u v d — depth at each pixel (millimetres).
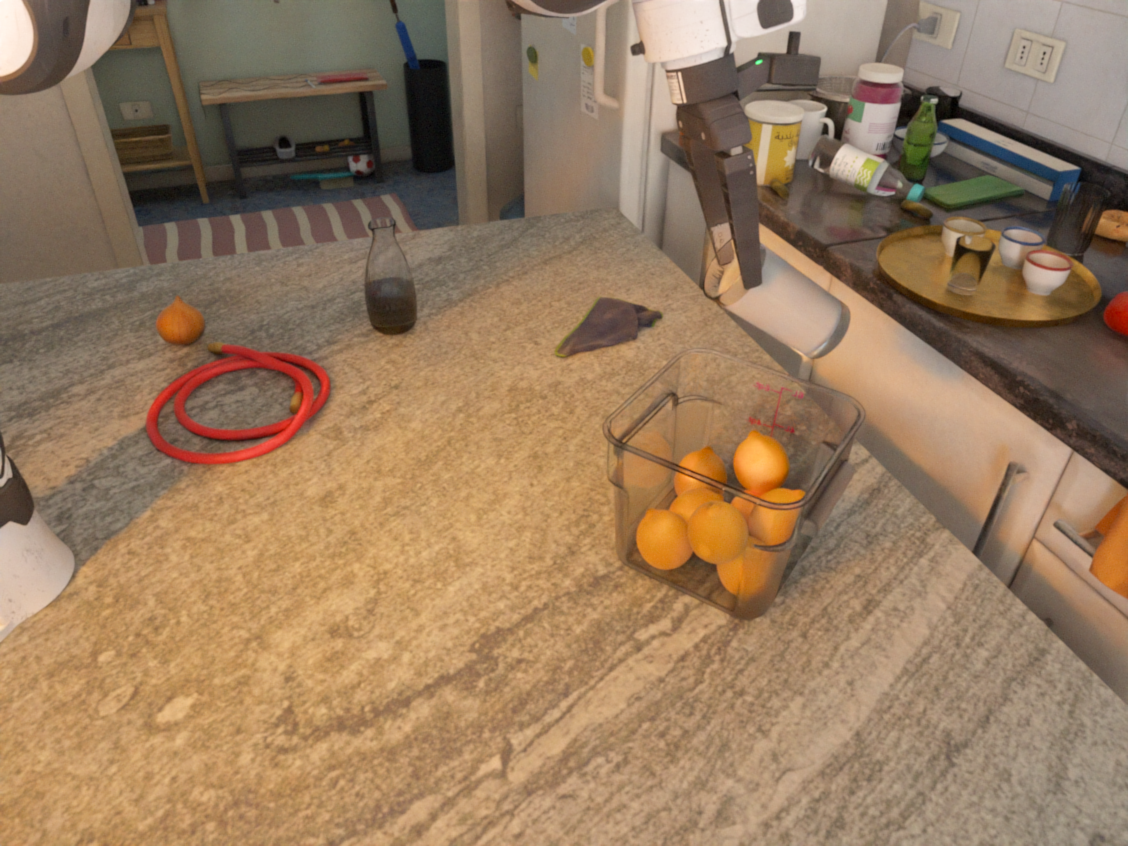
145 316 1383
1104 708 813
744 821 715
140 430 1135
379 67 3961
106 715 782
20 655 833
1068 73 1559
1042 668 850
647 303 1457
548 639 867
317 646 853
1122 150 1493
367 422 1161
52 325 1353
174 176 3882
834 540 995
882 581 943
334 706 797
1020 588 1140
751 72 701
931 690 827
